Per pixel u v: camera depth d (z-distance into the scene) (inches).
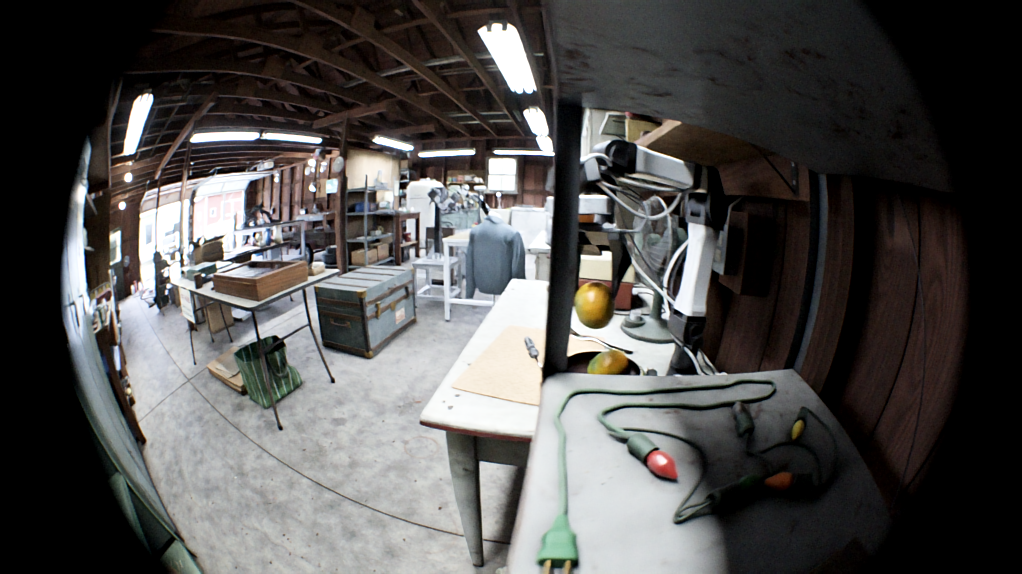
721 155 24.22
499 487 47.58
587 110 71.32
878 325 7.32
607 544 6.60
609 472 9.89
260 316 108.53
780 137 9.64
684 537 6.12
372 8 109.74
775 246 23.65
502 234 76.55
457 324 120.38
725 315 34.66
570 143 14.68
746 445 9.29
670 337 34.40
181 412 33.30
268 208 333.59
